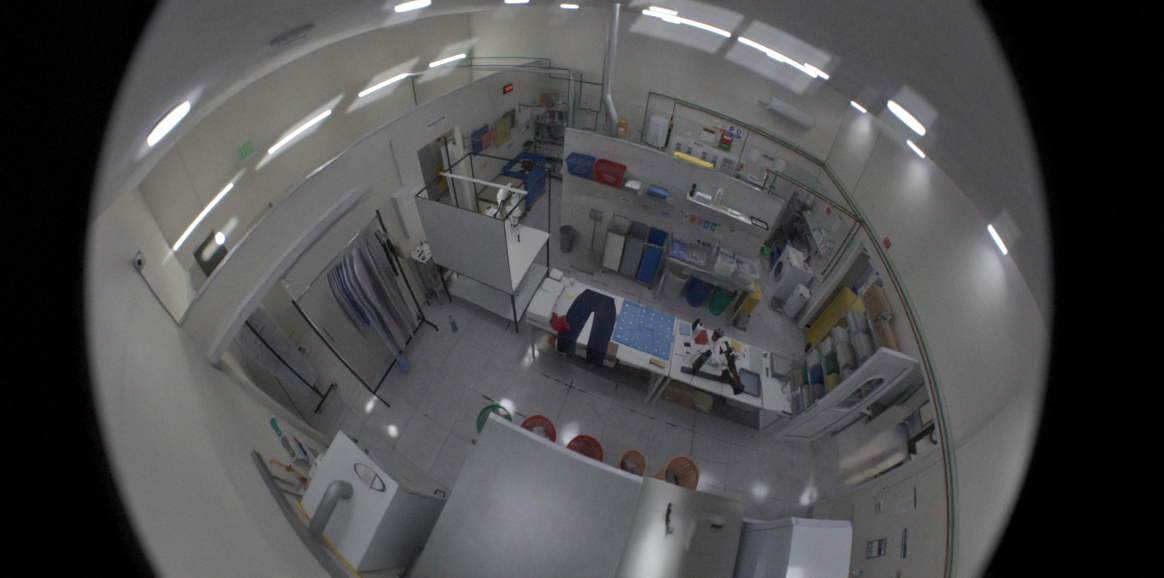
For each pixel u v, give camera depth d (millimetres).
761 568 1117
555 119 5965
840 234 3494
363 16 1380
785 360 2907
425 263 3676
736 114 4564
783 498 2620
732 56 3861
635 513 1598
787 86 3682
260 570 318
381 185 2890
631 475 1375
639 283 4886
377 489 1206
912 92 390
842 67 991
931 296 1364
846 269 3288
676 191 3943
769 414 3412
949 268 1091
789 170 4698
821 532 989
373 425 3045
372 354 3346
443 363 3739
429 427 3163
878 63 454
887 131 2116
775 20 886
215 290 1129
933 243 1362
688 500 1637
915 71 247
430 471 2827
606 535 1174
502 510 1227
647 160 3817
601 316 3343
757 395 2692
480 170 4834
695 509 1592
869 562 1013
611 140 3820
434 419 3237
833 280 3549
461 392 3507
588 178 4050
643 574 1331
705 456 3102
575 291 3564
